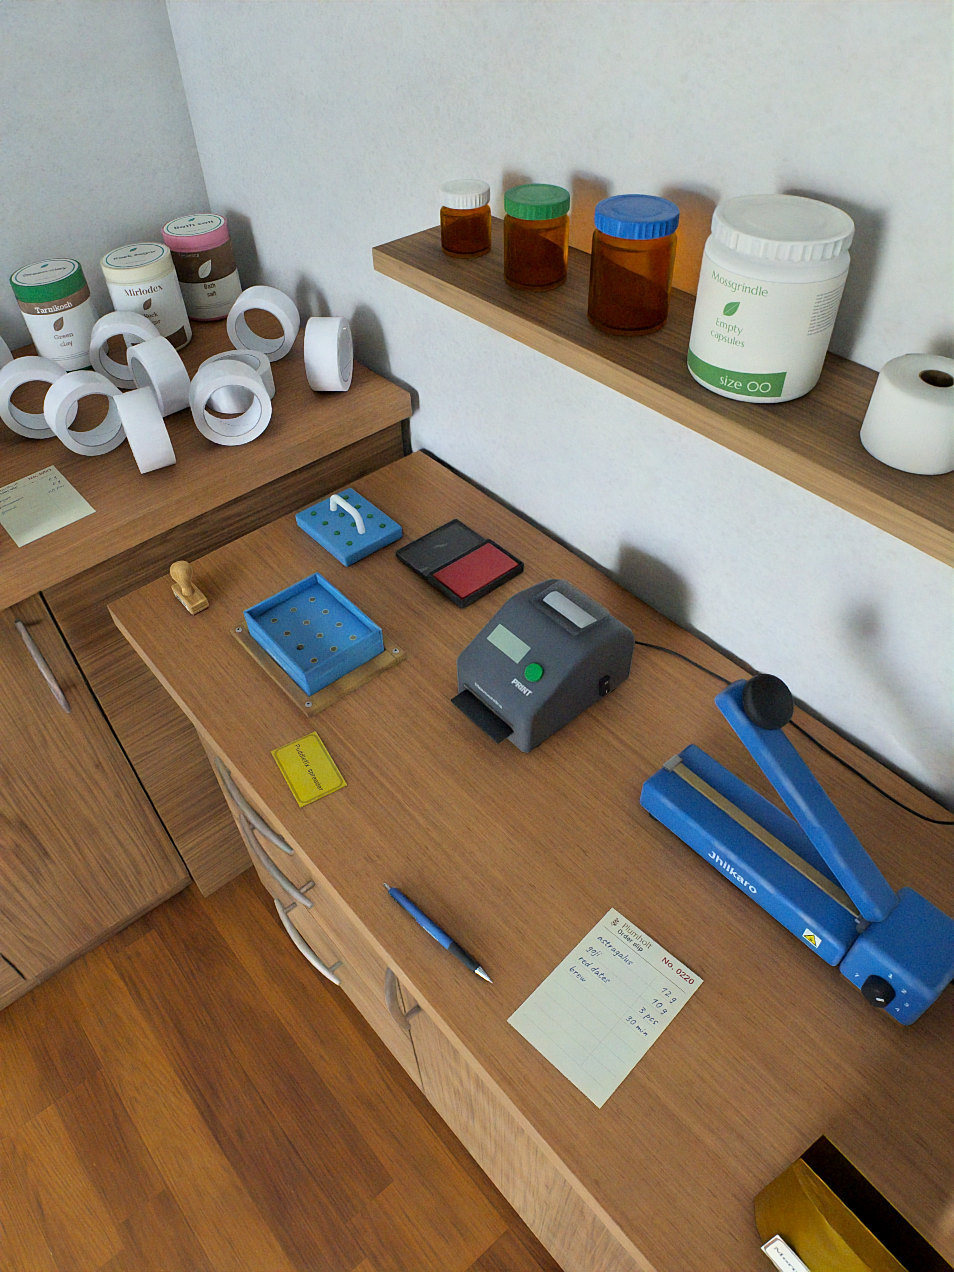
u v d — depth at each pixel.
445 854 0.856
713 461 0.914
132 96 1.352
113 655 1.221
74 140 1.333
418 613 1.098
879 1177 0.643
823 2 0.601
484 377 1.157
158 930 1.646
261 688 1.016
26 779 1.236
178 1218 1.302
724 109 0.704
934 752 0.871
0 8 1.169
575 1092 0.697
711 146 0.731
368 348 1.355
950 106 0.573
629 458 1.015
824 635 0.912
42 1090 1.439
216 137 1.395
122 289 1.308
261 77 1.207
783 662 0.981
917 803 0.880
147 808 1.442
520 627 0.930
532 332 0.795
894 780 0.901
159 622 1.099
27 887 1.353
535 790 0.906
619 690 1.000
